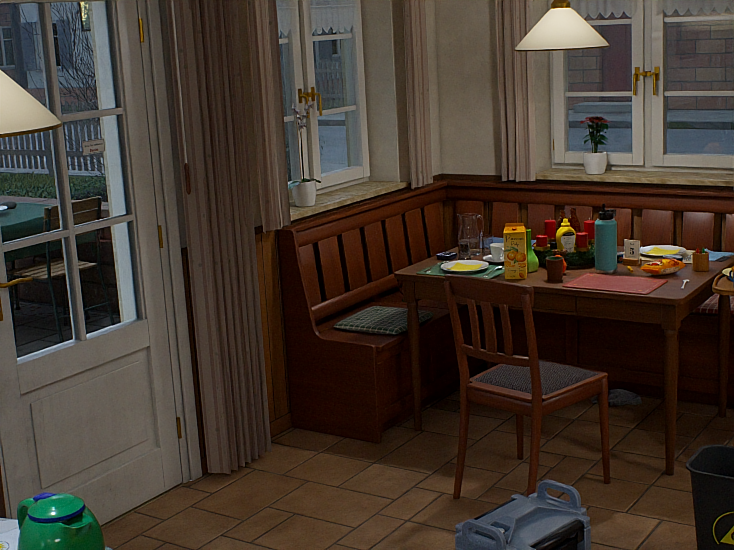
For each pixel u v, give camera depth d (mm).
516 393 4189
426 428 5161
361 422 5031
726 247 5423
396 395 5159
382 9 5746
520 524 3205
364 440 5044
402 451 4903
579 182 5833
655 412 5196
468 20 5991
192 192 4449
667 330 4357
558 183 5902
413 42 5759
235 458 4717
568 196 5839
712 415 5115
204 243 4488
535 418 4105
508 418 5234
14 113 2032
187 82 4351
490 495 4405
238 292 4692
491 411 5333
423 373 5351
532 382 4079
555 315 5541
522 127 5854
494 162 6087
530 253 4826
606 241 4689
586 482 4474
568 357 5551
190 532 4224
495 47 5939
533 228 5974
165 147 4414
